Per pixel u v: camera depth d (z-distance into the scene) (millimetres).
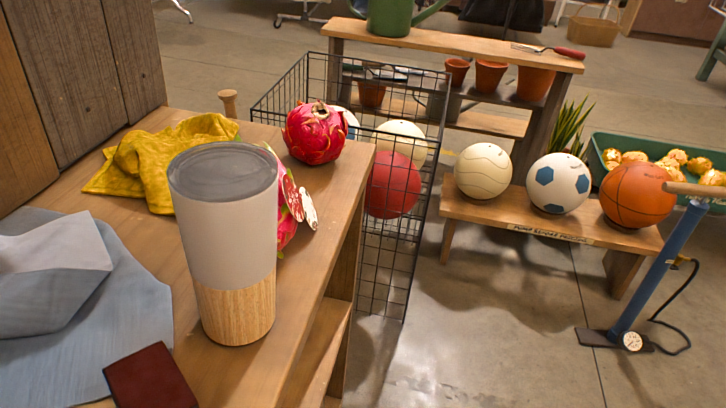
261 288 433
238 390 432
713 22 4747
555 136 2282
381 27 1718
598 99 3492
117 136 775
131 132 738
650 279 1456
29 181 612
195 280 422
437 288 1784
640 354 1614
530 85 1941
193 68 3304
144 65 801
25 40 567
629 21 4960
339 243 616
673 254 1383
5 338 451
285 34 4089
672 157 2193
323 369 891
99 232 569
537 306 1753
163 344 405
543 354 1579
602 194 1673
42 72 600
